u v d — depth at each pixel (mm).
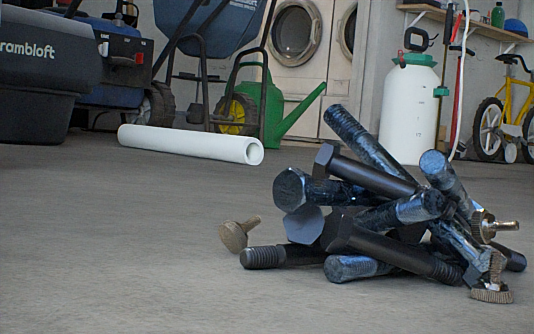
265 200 884
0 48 1632
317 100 6408
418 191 453
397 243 439
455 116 4816
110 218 608
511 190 1640
